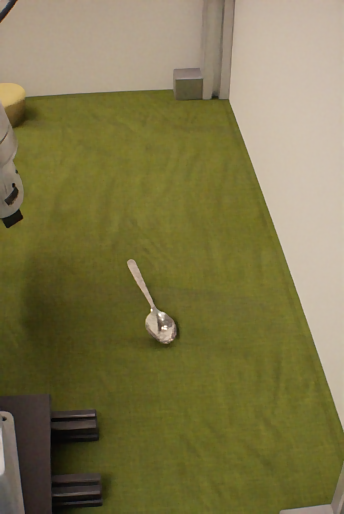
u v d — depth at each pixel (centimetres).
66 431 59.4
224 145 98.5
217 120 103.8
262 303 75.0
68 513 55.3
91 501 55.4
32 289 74.9
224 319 72.9
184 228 83.9
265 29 82.3
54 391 64.8
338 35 57.3
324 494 57.8
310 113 67.2
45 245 80.5
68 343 69.4
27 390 64.6
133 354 68.8
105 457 59.7
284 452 61.0
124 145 97.4
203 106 106.9
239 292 76.1
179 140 98.9
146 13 102.3
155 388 65.7
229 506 56.7
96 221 84.2
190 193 89.3
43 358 67.7
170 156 95.7
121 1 100.5
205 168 93.8
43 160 93.9
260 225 85.0
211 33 101.7
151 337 70.6
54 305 73.2
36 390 64.7
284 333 71.8
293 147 74.2
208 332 71.5
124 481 58.0
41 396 60.8
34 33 101.4
